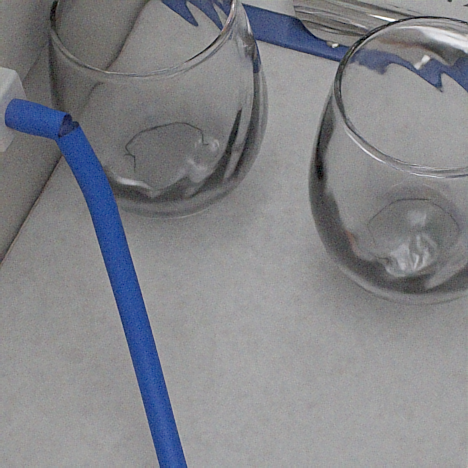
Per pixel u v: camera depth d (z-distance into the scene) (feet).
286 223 1.446
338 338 1.347
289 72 1.592
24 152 1.432
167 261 1.426
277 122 1.541
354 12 1.573
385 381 1.310
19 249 1.452
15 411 1.320
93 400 1.322
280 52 1.615
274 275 1.403
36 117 1.062
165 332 1.368
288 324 1.363
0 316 1.396
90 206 1.109
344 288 1.386
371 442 1.268
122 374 1.339
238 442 1.280
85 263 1.432
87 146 1.078
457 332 1.340
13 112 1.068
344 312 1.367
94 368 1.346
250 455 1.270
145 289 1.404
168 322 1.376
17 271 1.432
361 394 1.303
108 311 1.390
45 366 1.352
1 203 1.410
